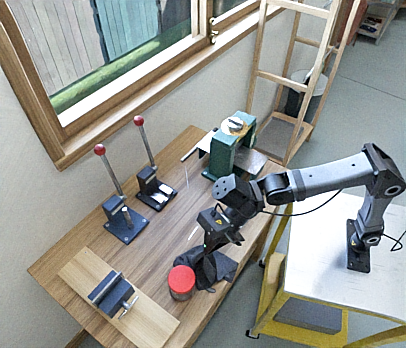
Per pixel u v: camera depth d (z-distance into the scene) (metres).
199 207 1.051
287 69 2.102
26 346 1.079
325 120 2.597
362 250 0.885
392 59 3.387
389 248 0.914
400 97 2.852
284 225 1.295
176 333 0.782
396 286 0.831
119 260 0.923
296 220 0.991
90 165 0.938
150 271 0.898
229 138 0.972
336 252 0.912
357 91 2.904
